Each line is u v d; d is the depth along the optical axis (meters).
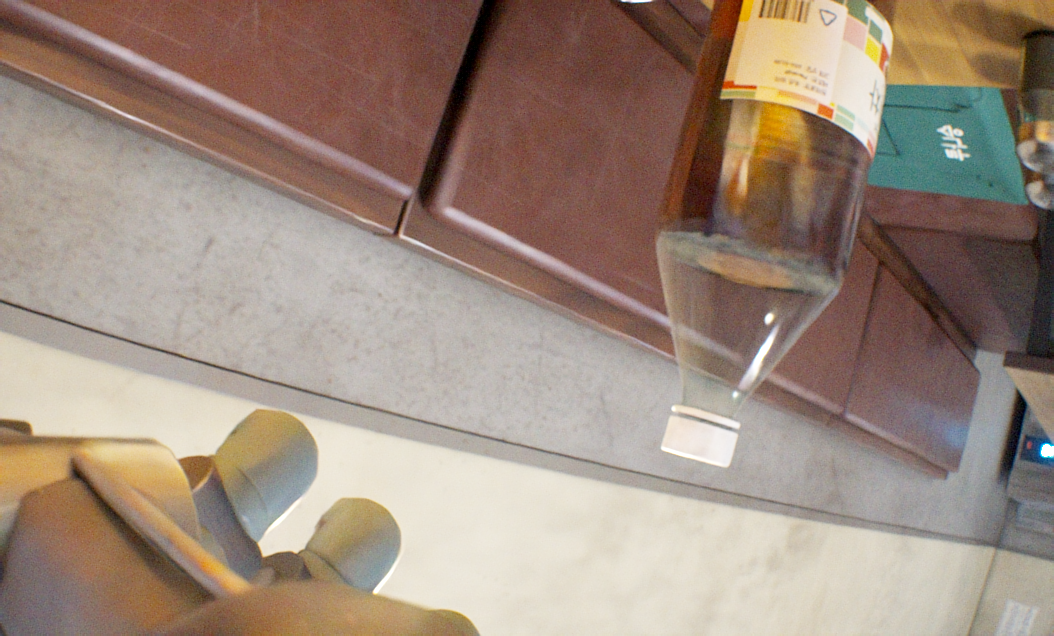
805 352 1.457
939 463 2.266
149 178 0.698
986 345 2.415
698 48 1.167
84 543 0.050
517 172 0.897
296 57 0.690
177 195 0.721
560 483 1.164
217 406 0.781
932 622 2.985
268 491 0.119
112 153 0.669
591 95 0.964
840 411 1.625
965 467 2.866
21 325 0.625
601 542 1.254
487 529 1.073
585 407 1.175
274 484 0.120
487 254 0.932
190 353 0.751
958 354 2.229
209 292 0.758
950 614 3.230
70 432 0.674
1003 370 3.133
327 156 0.733
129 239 0.693
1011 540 3.708
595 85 0.966
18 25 0.525
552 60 0.911
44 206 0.630
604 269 1.022
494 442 1.050
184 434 0.759
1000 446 3.335
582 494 1.203
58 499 0.055
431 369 0.967
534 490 1.127
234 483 0.115
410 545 0.982
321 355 0.858
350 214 0.799
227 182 0.755
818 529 1.867
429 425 0.970
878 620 2.386
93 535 0.051
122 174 0.679
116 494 0.054
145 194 0.698
